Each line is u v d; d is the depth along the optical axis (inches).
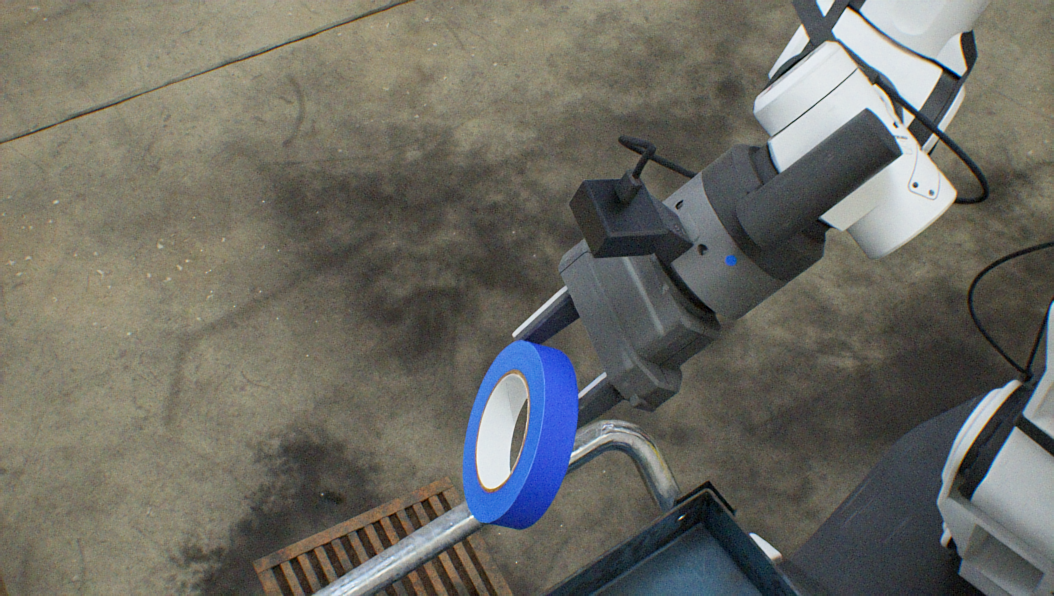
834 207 36.46
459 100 104.80
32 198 99.61
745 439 90.08
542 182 100.83
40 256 97.00
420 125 103.49
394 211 99.34
